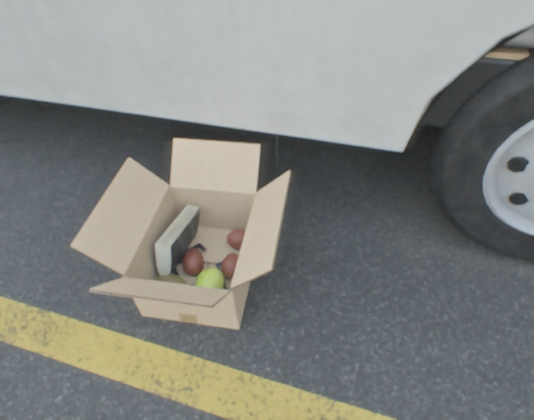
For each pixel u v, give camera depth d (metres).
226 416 0.797
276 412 0.798
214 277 0.946
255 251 0.819
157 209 0.982
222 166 1.021
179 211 1.118
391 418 0.782
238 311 0.900
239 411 0.802
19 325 0.961
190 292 0.760
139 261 0.910
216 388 0.836
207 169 1.028
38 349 0.915
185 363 0.877
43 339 0.933
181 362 0.879
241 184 1.016
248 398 0.819
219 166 1.023
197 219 1.065
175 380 0.852
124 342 0.918
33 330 0.950
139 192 0.965
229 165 1.018
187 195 1.061
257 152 1.005
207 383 0.844
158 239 1.007
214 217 1.111
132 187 0.957
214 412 0.803
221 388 0.836
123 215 0.906
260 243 0.823
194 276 1.030
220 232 1.134
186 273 1.017
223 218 1.107
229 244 1.062
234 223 1.115
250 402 0.814
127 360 0.888
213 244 1.104
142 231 0.922
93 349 0.909
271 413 0.797
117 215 0.895
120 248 0.864
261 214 0.904
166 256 0.948
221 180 1.024
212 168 1.026
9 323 0.966
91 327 0.949
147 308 0.932
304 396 0.817
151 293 0.724
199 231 1.140
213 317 0.906
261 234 0.844
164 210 1.027
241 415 0.797
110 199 0.901
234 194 1.026
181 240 0.987
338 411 0.795
